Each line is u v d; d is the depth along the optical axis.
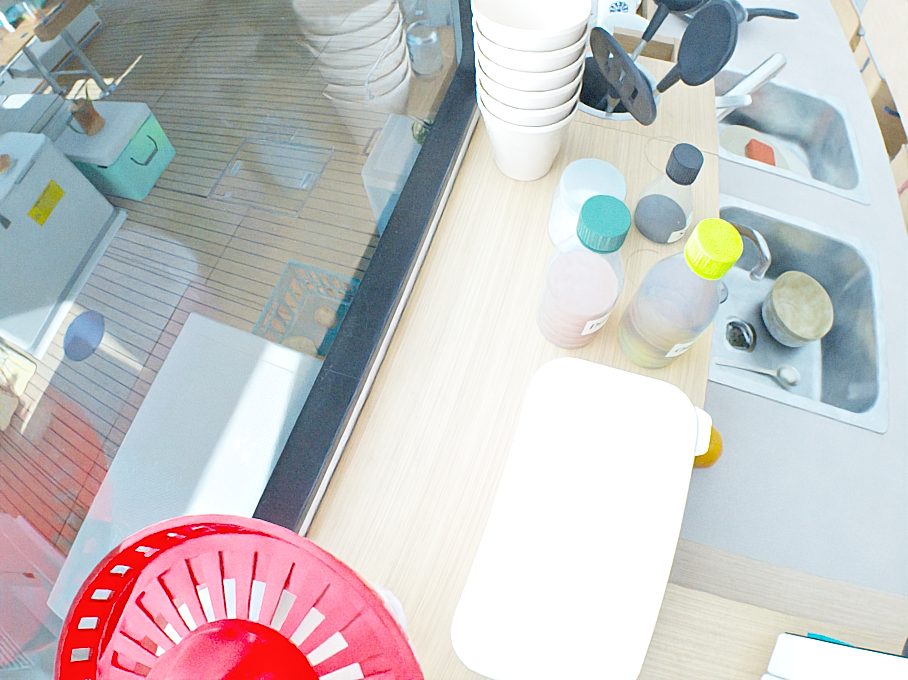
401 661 0.146
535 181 0.442
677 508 0.222
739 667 0.225
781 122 0.802
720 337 0.715
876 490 0.410
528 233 0.419
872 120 0.643
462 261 0.423
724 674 0.226
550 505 0.246
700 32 0.329
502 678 0.208
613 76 0.360
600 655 0.200
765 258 0.448
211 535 0.185
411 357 0.395
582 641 0.207
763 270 0.458
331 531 0.346
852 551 0.392
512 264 0.409
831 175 0.702
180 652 0.145
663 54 0.507
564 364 0.280
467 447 0.350
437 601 0.303
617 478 0.242
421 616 0.301
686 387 0.320
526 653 0.212
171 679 0.124
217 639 0.149
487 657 0.216
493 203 0.443
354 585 0.145
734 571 0.382
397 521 0.337
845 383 0.547
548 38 0.291
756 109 0.819
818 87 0.714
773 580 0.360
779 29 0.812
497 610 0.227
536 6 0.343
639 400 0.258
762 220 0.648
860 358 0.523
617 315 0.363
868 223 0.568
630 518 0.230
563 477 0.251
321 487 0.356
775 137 0.836
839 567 0.391
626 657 0.195
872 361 0.492
